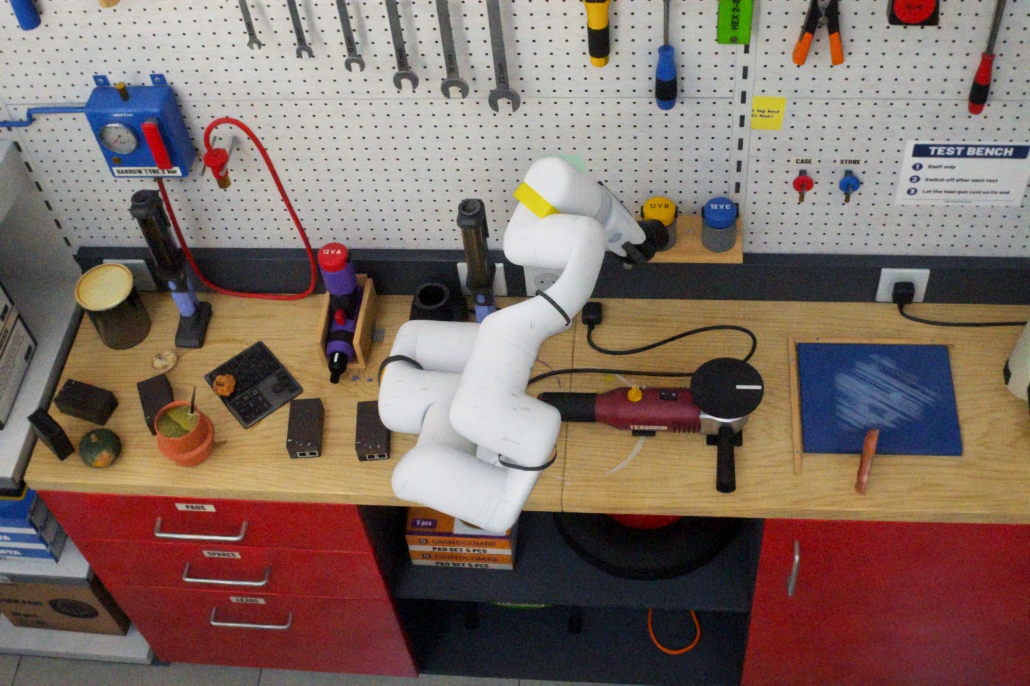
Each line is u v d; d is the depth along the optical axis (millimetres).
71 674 2921
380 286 2366
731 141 2045
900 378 2154
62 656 2828
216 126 2118
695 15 1855
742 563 2432
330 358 2237
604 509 2086
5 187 2169
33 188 2268
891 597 2253
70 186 2265
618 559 2376
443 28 1869
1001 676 2484
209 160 2083
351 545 2268
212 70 2020
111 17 1949
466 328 1916
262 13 1921
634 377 2221
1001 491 2019
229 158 2099
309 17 1920
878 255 2219
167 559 2384
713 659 2701
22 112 2128
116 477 2177
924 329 2234
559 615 2796
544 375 2232
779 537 2115
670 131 2040
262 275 2370
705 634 2739
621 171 2120
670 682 2678
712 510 2060
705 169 2099
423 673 2753
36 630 2845
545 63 1952
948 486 2033
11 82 2074
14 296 2464
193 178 2222
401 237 2298
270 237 2329
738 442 2111
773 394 2175
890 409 2116
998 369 2167
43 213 2331
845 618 2332
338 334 2249
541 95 2004
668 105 1947
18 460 2221
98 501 2229
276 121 2097
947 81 1906
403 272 2328
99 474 2183
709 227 2089
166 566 2409
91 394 2249
